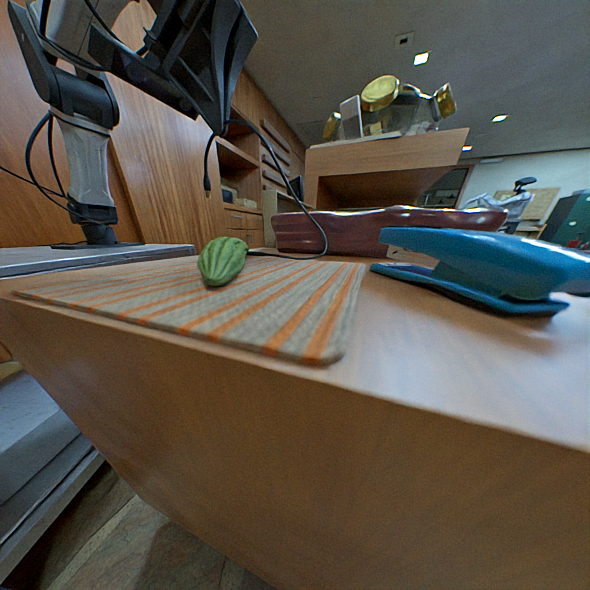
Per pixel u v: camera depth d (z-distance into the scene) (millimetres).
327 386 53
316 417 60
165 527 352
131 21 926
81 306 93
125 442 170
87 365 113
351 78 1788
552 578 56
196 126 1334
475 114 2295
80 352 107
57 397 185
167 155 1197
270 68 1691
